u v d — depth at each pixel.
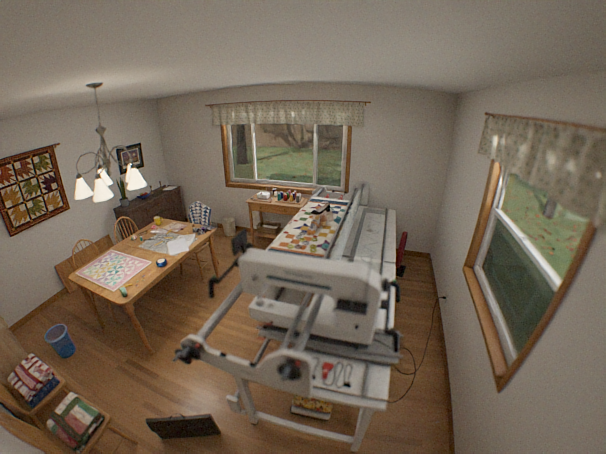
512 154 1.290
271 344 2.497
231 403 1.584
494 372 1.205
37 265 2.454
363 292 1.315
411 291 3.237
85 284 1.991
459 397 1.656
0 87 0.758
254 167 4.200
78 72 0.973
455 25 0.629
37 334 2.154
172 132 4.268
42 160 2.353
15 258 2.162
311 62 1.598
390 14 0.629
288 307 1.622
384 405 1.203
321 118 3.431
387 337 1.564
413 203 3.678
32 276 2.386
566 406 0.641
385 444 1.583
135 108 3.669
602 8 0.279
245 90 3.625
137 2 0.445
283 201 3.870
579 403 0.585
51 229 2.628
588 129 0.671
